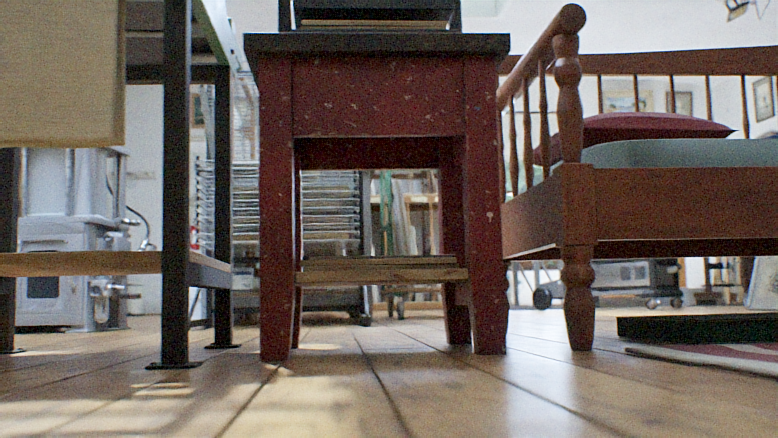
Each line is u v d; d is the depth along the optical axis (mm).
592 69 2309
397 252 4666
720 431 582
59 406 825
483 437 580
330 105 1462
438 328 2818
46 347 2095
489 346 1424
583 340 1471
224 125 1927
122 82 1267
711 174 1520
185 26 1358
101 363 1444
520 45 8168
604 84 9536
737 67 2341
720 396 782
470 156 1460
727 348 1336
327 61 1471
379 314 6074
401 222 4306
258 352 1661
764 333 1596
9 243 1860
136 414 751
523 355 1396
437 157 1852
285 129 1441
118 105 1264
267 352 1395
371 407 761
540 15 7314
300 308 1765
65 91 1221
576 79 1529
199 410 768
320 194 3551
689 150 1594
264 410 758
